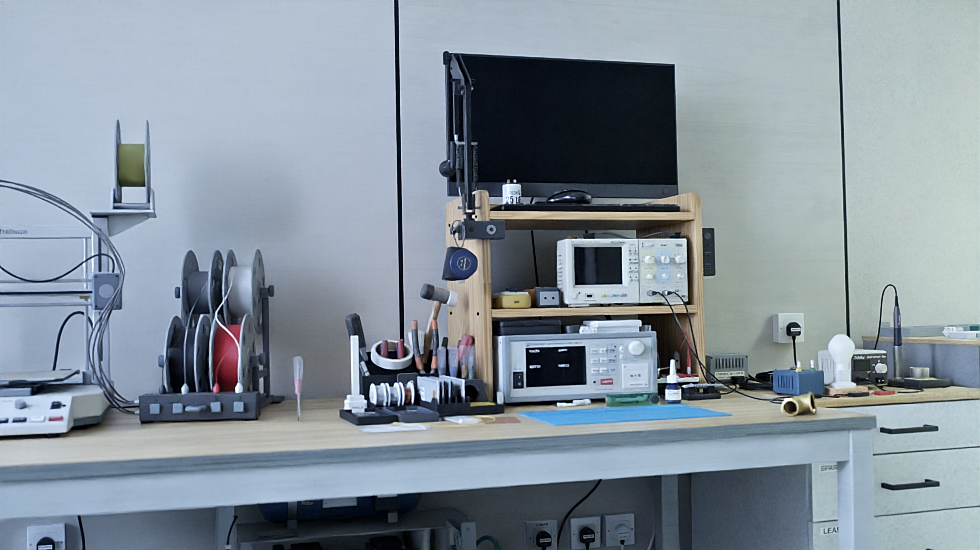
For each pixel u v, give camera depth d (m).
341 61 2.633
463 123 2.520
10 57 2.415
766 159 2.966
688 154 2.897
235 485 1.640
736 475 2.598
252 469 1.648
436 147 2.696
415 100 2.684
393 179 2.662
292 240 2.587
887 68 3.089
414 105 2.683
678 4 2.901
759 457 1.900
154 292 2.492
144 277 2.487
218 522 2.112
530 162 2.565
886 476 2.334
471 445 1.740
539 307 2.362
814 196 3.007
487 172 2.534
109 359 2.238
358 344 2.308
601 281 2.396
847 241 3.035
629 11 2.859
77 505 1.574
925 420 2.367
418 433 1.841
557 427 1.888
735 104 2.943
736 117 2.942
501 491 2.721
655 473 1.842
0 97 2.407
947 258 3.131
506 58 2.554
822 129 3.020
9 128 2.411
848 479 1.960
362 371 2.251
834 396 2.341
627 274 2.402
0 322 2.395
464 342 2.356
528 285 2.756
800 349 2.981
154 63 2.505
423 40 2.694
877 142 3.072
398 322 2.656
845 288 3.030
